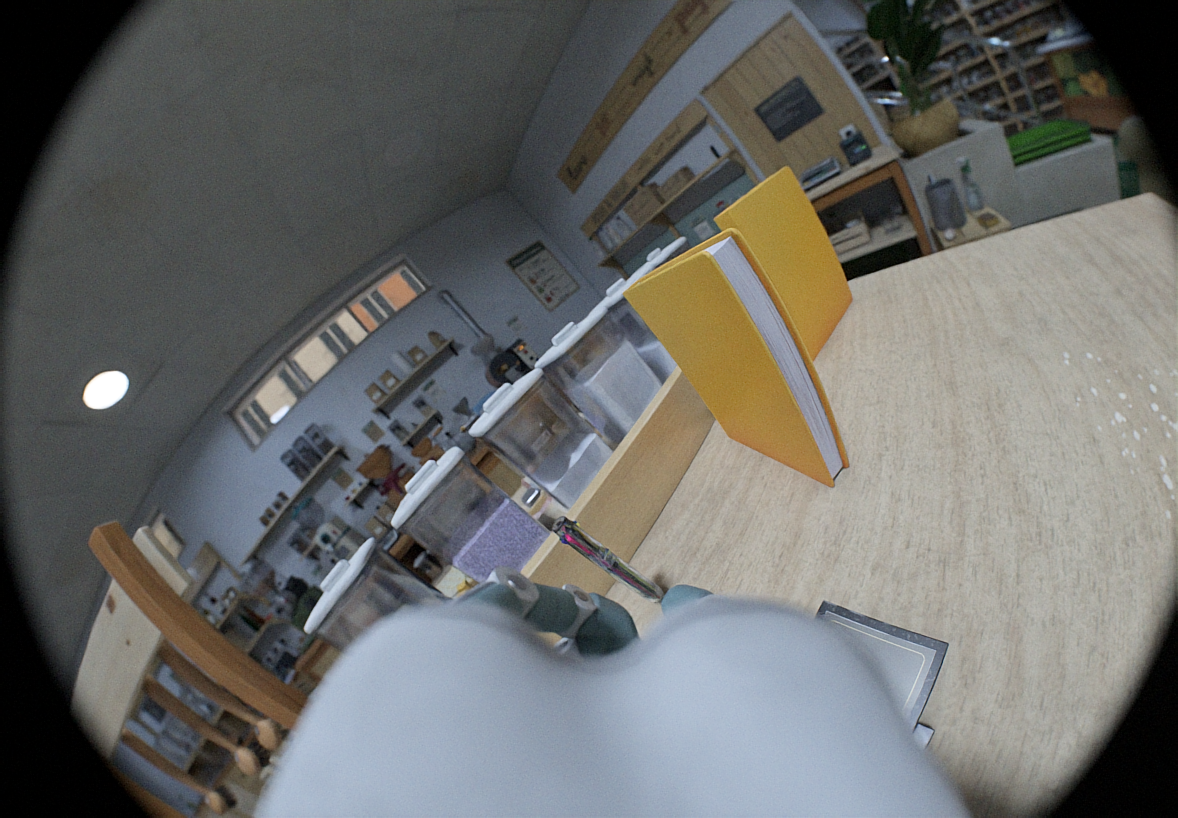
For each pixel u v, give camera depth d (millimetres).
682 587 124
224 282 953
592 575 271
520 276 2890
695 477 329
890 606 109
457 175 2103
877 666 85
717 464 319
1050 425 75
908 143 738
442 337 2361
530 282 2940
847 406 239
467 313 2511
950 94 1109
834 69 770
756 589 183
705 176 1715
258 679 132
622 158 1949
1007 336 128
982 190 566
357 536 1728
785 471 245
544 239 3077
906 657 77
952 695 51
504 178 2715
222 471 1380
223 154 498
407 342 2311
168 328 719
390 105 1025
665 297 211
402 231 2199
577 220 2712
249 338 1433
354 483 1982
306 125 746
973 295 175
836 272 318
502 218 2843
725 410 283
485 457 1966
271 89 466
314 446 1843
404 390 2271
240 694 108
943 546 106
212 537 1237
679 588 123
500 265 2799
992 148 422
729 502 267
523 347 2455
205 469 1290
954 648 66
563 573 257
